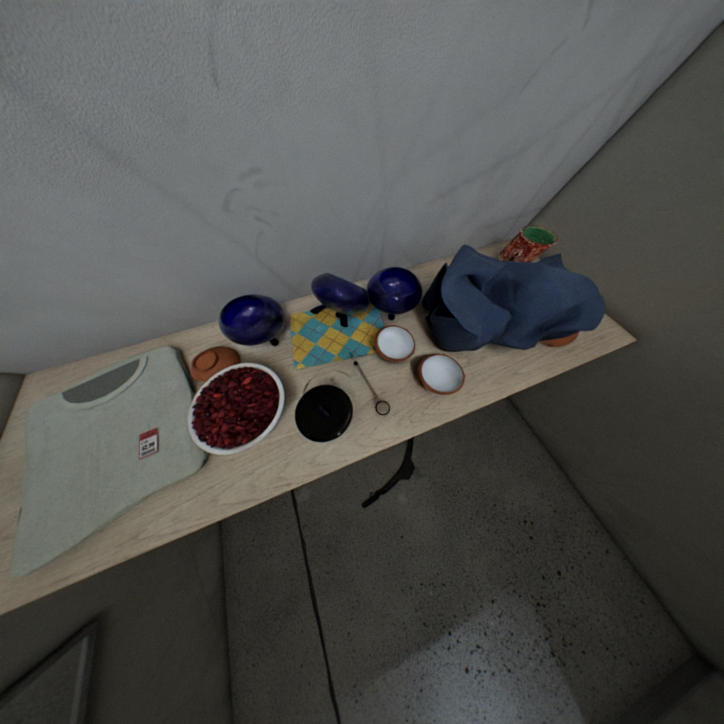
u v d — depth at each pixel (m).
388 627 0.496
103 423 0.284
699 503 0.374
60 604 0.292
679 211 0.281
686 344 0.319
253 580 0.535
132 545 0.240
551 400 0.584
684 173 0.268
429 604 0.513
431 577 0.536
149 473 0.257
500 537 0.572
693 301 0.298
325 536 0.575
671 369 0.344
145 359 0.328
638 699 0.446
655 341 0.349
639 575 0.534
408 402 0.317
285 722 0.435
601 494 0.548
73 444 0.272
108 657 0.314
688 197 0.271
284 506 0.608
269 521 0.591
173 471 0.259
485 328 0.274
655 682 0.456
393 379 0.335
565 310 0.269
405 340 0.347
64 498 0.244
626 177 0.313
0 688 0.235
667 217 0.292
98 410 0.293
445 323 0.272
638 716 0.428
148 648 0.358
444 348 0.333
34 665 0.258
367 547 0.564
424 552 0.559
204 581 0.487
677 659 0.471
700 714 0.408
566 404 0.545
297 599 0.519
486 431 0.702
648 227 0.311
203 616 0.457
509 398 0.745
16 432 0.299
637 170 0.301
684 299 0.305
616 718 0.435
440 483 0.632
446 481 0.635
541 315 0.277
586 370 0.468
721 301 0.277
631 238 0.331
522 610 0.508
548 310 0.273
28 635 0.262
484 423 0.714
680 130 0.259
